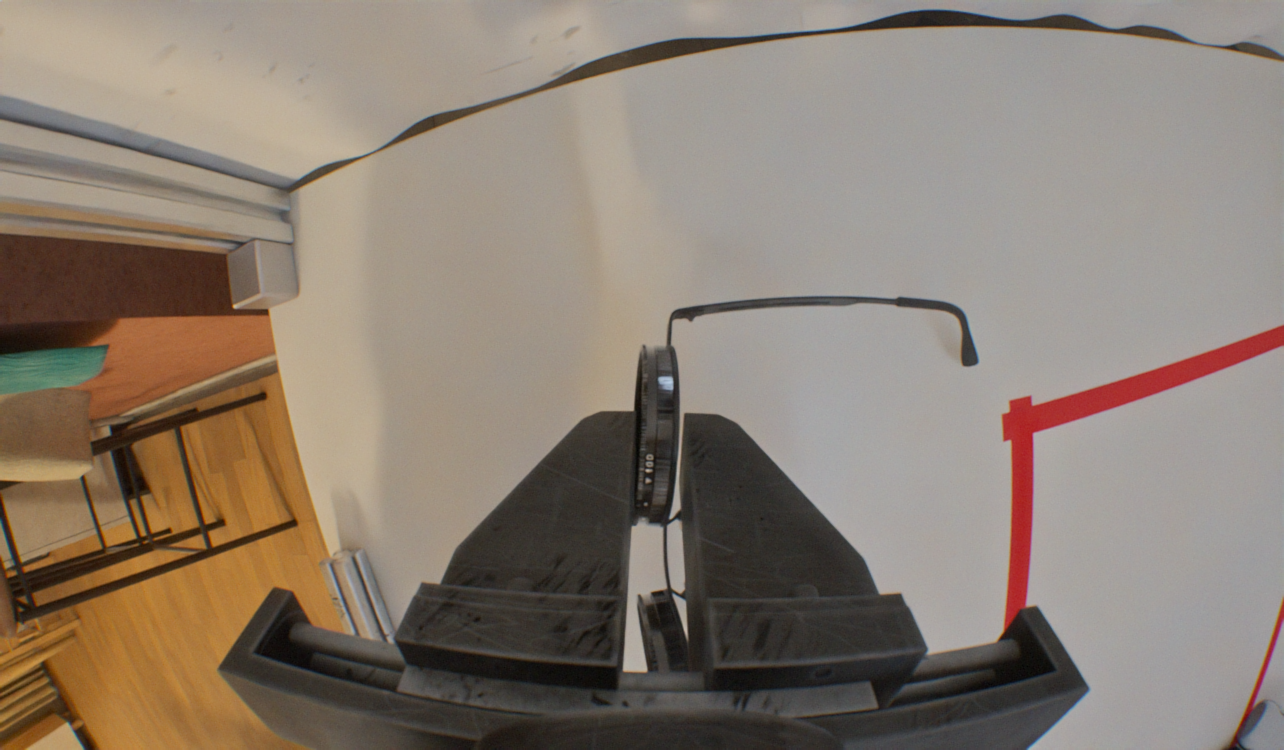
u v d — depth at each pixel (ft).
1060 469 0.606
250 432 3.595
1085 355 0.583
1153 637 0.600
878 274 0.617
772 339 0.645
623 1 0.506
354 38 0.429
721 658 0.205
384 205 0.693
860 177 0.605
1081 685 0.175
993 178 0.577
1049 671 0.194
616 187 0.648
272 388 3.506
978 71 0.559
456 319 0.697
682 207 0.641
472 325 0.694
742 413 0.661
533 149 0.656
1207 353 0.539
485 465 0.716
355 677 0.245
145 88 0.334
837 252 0.621
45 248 0.938
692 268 0.648
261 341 2.643
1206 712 0.585
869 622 0.218
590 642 0.213
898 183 0.599
